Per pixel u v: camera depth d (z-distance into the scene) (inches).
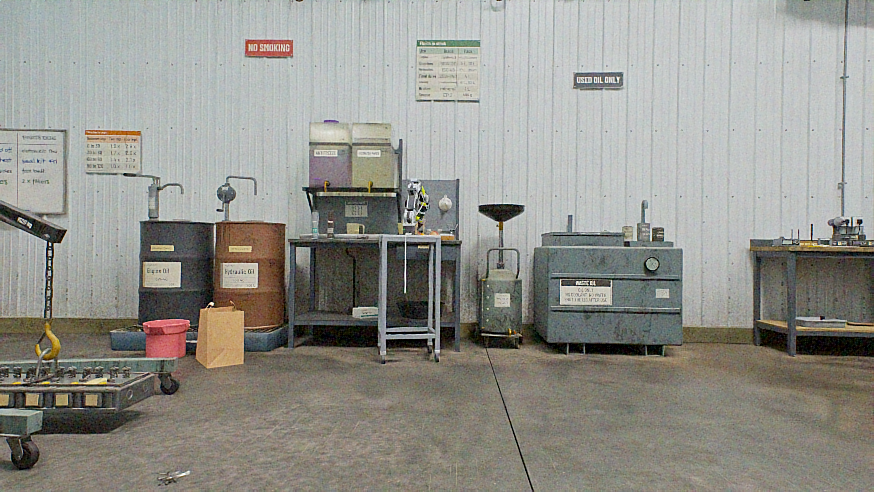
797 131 185.48
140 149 191.98
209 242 173.39
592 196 187.27
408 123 189.10
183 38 192.66
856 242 166.47
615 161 187.31
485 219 188.51
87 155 192.48
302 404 105.35
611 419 98.36
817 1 185.86
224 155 191.67
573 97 188.07
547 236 170.89
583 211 187.44
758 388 123.54
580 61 187.77
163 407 103.41
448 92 188.63
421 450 81.85
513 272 171.43
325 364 141.65
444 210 186.28
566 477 73.01
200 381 123.24
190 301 166.73
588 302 158.15
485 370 136.43
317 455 79.64
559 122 188.12
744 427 95.77
